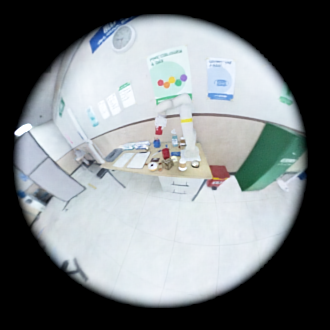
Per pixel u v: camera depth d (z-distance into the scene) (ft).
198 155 2.182
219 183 2.987
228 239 1.382
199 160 2.029
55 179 2.253
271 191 1.643
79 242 1.548
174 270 1.061
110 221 2.803
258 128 1.458
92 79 1.568
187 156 2.200
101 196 4.179
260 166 1.621
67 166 7.156
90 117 3.148
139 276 0.909
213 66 0.915
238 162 2.840
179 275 0.885
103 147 4.998
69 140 6.364
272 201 1.314
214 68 0.947
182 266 1.136
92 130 3.934
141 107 2.449
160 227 2.496
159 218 2.827
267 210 1.244
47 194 3.383
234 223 1.729
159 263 1.328
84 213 3.066
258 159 1.736
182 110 1.206
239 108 1.433
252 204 1.873
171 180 2.136
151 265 1.276
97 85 1.808
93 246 1.613
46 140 3.753
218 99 1.555
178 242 1.891
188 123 1.317
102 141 4.505
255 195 2.072
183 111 1.205
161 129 2.162
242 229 1.391
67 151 7.095
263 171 1.455
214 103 1.699
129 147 3.487
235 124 1.845
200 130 2.532
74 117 3.164
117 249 1.727
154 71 1.432
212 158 3.245
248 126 1.639
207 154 3.184
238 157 2.664
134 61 1.199
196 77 1.323
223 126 2.094
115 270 0.972
